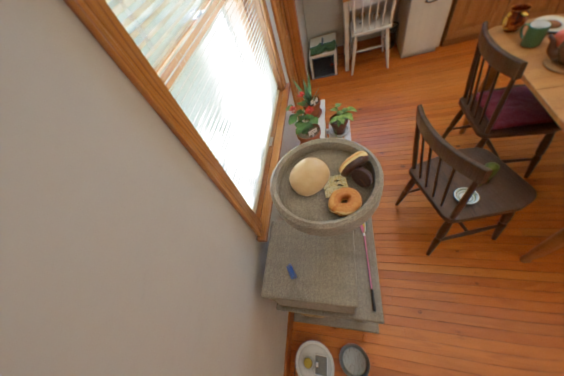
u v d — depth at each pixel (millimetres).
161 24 565
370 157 697
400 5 2575
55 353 305
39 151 297
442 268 1392
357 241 1118
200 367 582
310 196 734
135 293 416
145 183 448
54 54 319
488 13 2247
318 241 913
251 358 873
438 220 1551
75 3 333
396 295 1382
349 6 2296
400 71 2536
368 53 2919
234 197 772
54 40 320
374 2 2246
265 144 1231
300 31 2462
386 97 2370
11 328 267
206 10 766
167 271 491
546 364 1072
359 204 632
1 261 262
